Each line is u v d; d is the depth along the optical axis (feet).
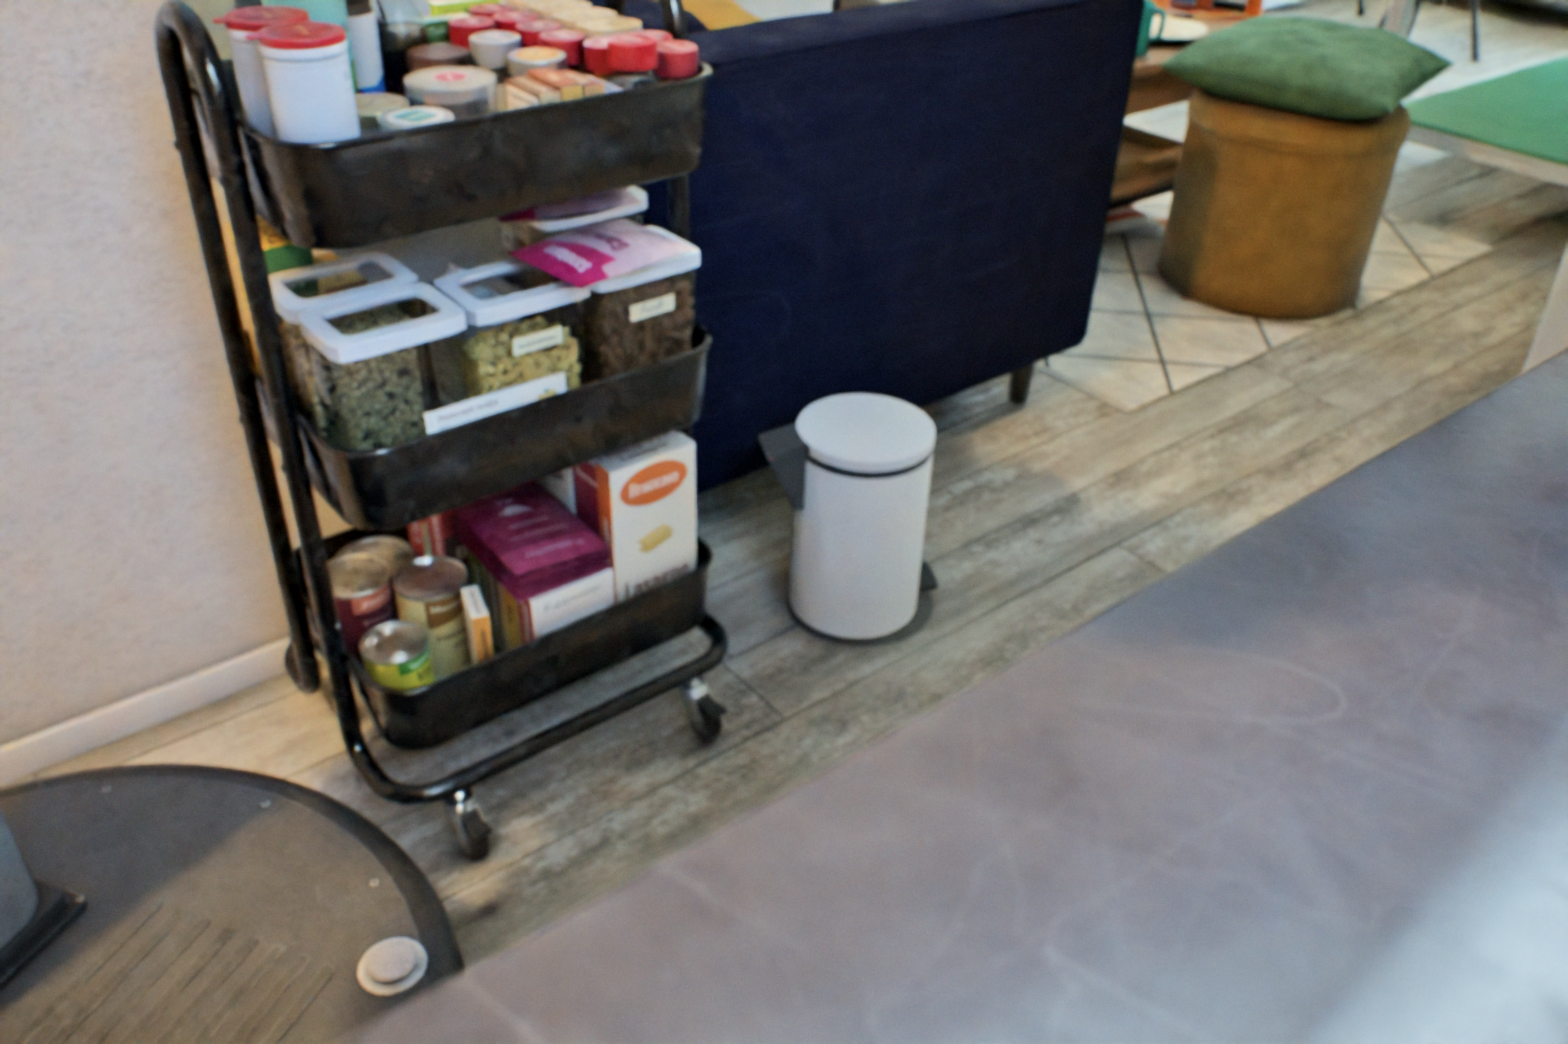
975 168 5.775
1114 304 8.379
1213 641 0.644
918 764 0.565
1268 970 0.480
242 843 3.294
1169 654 0.634
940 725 0.587
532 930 4.133
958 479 6.529
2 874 2.893
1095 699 0.605
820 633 5.415
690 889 0.504
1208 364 7.679
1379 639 0.649
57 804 3.387
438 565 4.479
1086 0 5.777
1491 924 0.501
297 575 4.329
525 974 0.469
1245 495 6.480
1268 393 7.422
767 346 5.451
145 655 4.750
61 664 4.558
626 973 0.471
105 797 3.412
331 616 4.049
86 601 4.512
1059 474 6.599
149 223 4.079
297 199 3.173
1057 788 0.555
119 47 3.804
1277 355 7.849
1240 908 0.504
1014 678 0.616
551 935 0.484
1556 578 0.699
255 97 3.217
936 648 5.390
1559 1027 0.463
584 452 4.052
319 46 3.010
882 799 0.547
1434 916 0.503
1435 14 16.301
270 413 3.979
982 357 6.453
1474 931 0.498
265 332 3.497
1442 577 0.696
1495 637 0.653
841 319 5.663
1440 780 0.566
